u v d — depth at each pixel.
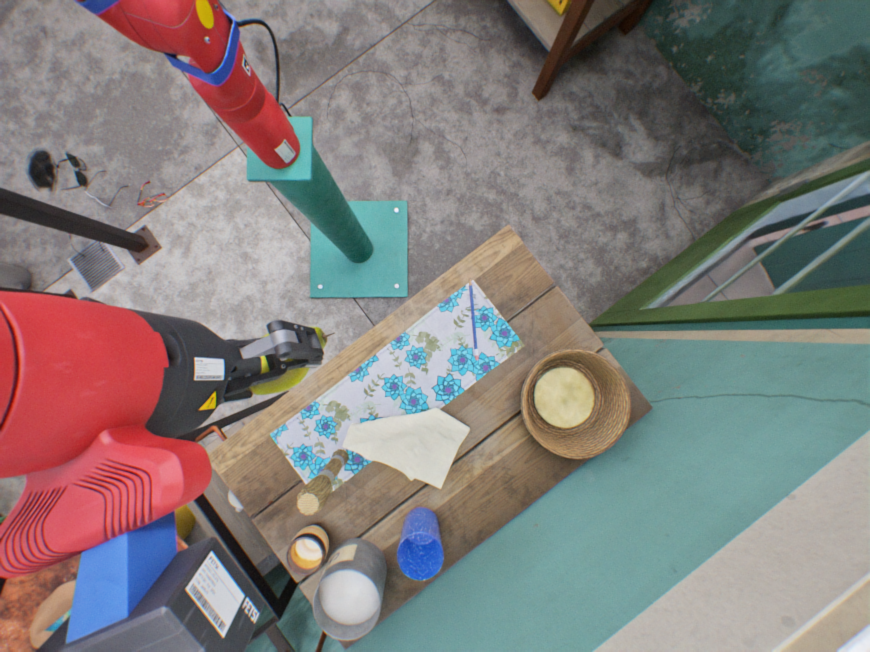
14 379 0.102
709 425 0.533
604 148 1.463
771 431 0.455
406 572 0.555
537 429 0.620
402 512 0.642
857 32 1.003
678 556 0.396
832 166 1.140
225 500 1.211
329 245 1.442
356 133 1.476
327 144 1.474
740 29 1.214
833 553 0.310
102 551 0.129
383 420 0.639
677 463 0.511
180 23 0.351
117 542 0.129
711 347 0.708
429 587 0.642
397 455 0.645
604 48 1.483
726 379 0.597
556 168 1.461
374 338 0.658
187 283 1.453
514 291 0.659
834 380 0.458
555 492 0.638
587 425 0.642
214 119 1.484
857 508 0.326
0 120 1.492
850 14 0.993
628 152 1.462
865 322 0.512
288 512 0.644
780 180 1.388
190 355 0.168
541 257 1.445
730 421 0.513
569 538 0.523
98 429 0.127
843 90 1.100
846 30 1.018
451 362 0.653
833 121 1.165
